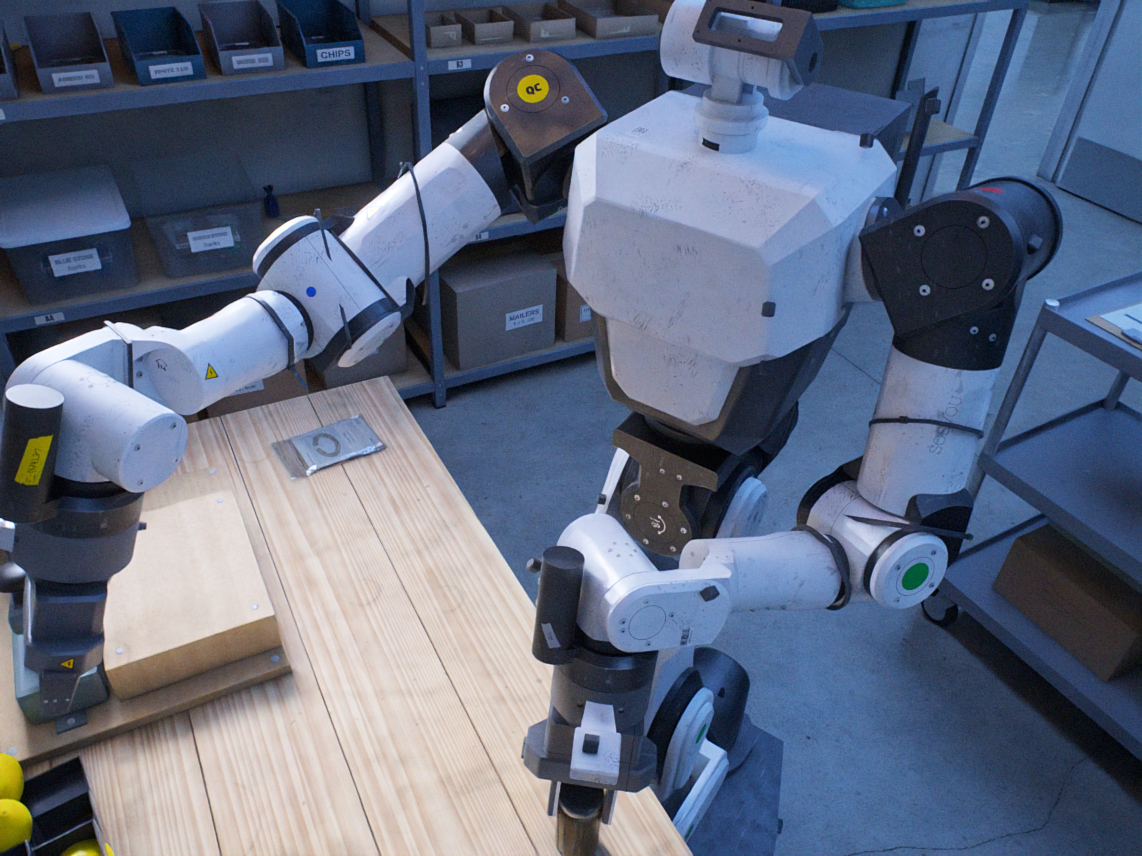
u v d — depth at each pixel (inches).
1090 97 163.18
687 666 47.68
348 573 46.27
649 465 38.68
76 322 91.42
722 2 27.45
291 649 42.36
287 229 32.30
